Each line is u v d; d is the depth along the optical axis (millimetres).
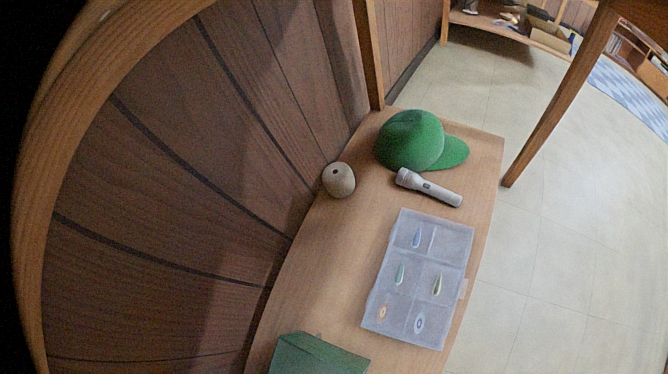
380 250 506
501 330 609
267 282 534
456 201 508
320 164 608
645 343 495
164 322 225
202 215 287
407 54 857
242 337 463
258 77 284
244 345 475
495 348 591
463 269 483
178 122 185
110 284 120
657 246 638
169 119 168
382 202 545
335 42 413
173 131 183
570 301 616
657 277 587
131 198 147
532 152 559
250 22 197
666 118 1059
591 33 187
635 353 493
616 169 793
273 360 328
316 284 485
